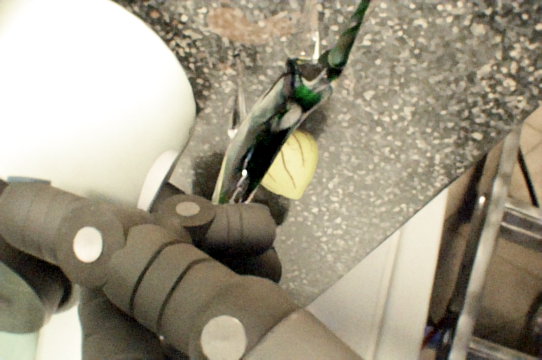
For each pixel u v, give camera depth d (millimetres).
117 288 207
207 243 273
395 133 488
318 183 546
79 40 428
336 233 584
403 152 499
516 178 1677
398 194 531
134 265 205
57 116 402
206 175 574
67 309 447
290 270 640
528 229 1353
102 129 416
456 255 1942
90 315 223
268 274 295
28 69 409
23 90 401
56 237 216
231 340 191
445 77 443
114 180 421
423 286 830
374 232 571
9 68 408
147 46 453
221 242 273
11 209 224
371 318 780
